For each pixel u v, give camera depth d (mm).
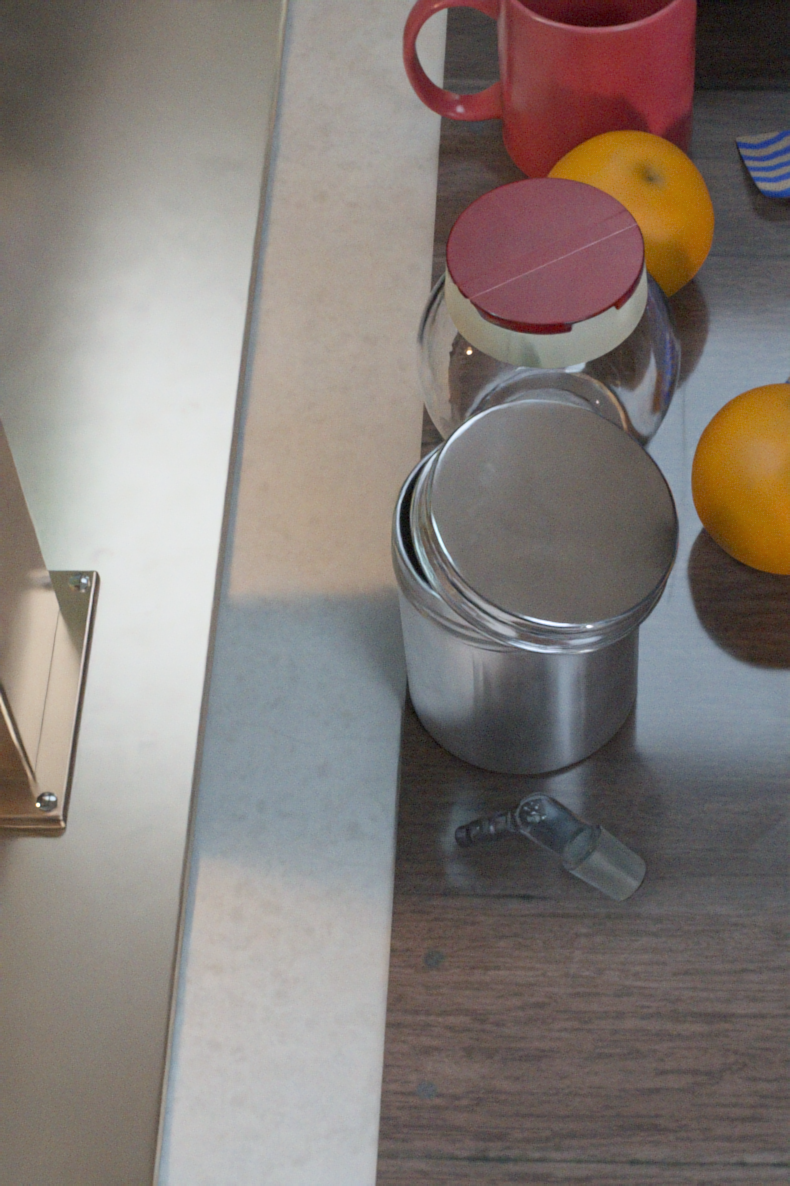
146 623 958
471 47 1120
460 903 886
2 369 1032
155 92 1116
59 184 1088
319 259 1059
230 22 1138
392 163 1087
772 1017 854
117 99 1115
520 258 897
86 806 916
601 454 853
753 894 880
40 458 1005
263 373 1027
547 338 885
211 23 1138
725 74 1101
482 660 852
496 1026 859
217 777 924
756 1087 840
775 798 901
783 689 925
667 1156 828
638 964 868
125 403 1018
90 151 1098
